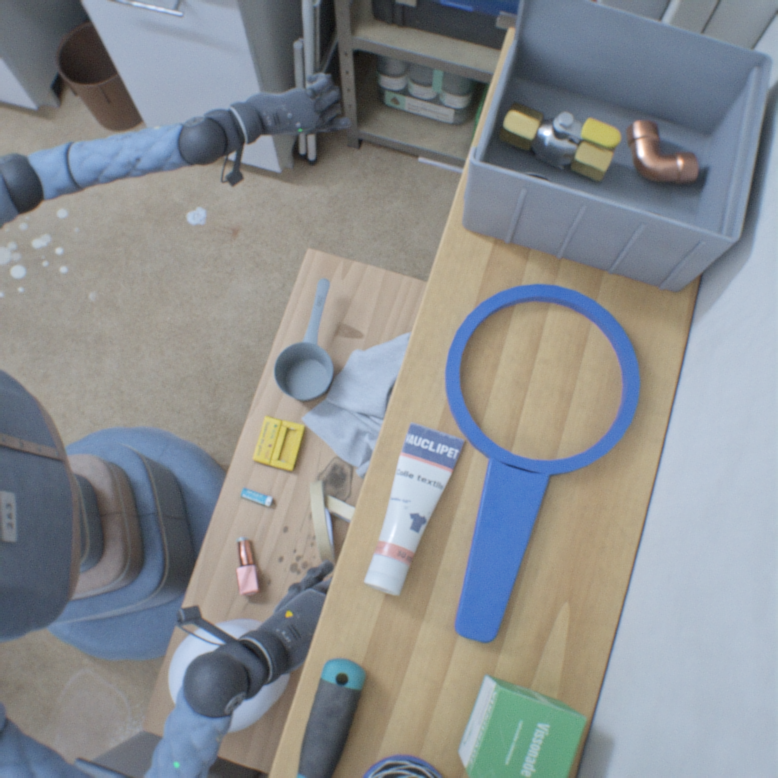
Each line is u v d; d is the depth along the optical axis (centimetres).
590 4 55.7
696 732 38.3
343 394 129.5
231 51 171.3
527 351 61.2
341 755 53.5
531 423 60.0
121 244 228.7
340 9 176.5
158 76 190.2
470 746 50.7
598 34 58.3
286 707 121.3
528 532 57.1
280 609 100.4
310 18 168.6
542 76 64.8
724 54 56.0
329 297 135.9
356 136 229.1
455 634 56.6
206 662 88.7
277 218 230.6
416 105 221.3
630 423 58.8
